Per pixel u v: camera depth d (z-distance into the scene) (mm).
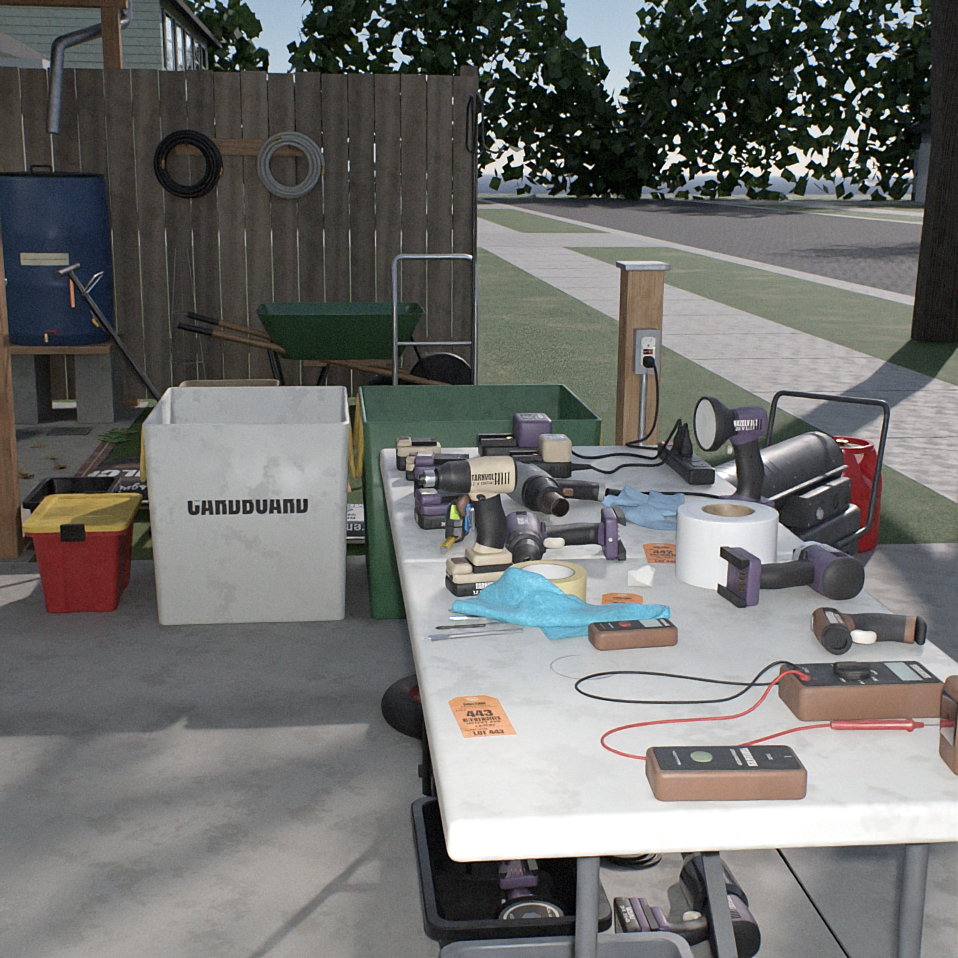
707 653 1813
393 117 7710
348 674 3781
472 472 2010
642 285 3316
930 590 4582
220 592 4159
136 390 7895
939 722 1597
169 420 4582
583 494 2602
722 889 1680
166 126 7595
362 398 4501
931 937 2523
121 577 4408
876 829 1389
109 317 7383
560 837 1354
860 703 1592
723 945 1642
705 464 2800
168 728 3414
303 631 4126
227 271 7801
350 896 2640
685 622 1936
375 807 3003
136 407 7872
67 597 4264
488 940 2220
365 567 4786
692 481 2761
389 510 2615
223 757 3250
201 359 7776
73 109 7526
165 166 7589
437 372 7410
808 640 1867
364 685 3703
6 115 7497
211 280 7802
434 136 7756
